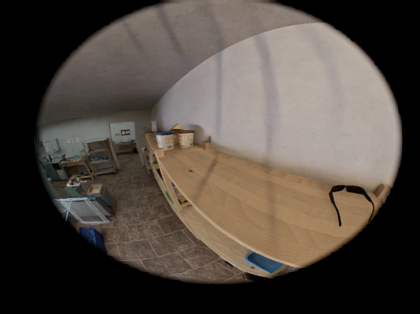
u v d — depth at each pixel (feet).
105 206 2.590
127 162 11.076
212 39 0.959
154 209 4.494
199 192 0.720
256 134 1.295
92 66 0.624
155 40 0.745
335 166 0.599
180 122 3.168
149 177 8.397
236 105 1.445
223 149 1.829
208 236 1.131
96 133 6.576
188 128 2.768
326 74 0.476
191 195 0.675
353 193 0.312
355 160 0.426
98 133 6.749
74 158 4.087
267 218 0.414
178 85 3.035
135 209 3.999
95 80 1.233
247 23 0.476
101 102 3.402
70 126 3.935
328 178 0.644
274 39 0.626
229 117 1.594
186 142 2.016
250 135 1.367
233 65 1.281
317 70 0.525
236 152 1.609
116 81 1.878
